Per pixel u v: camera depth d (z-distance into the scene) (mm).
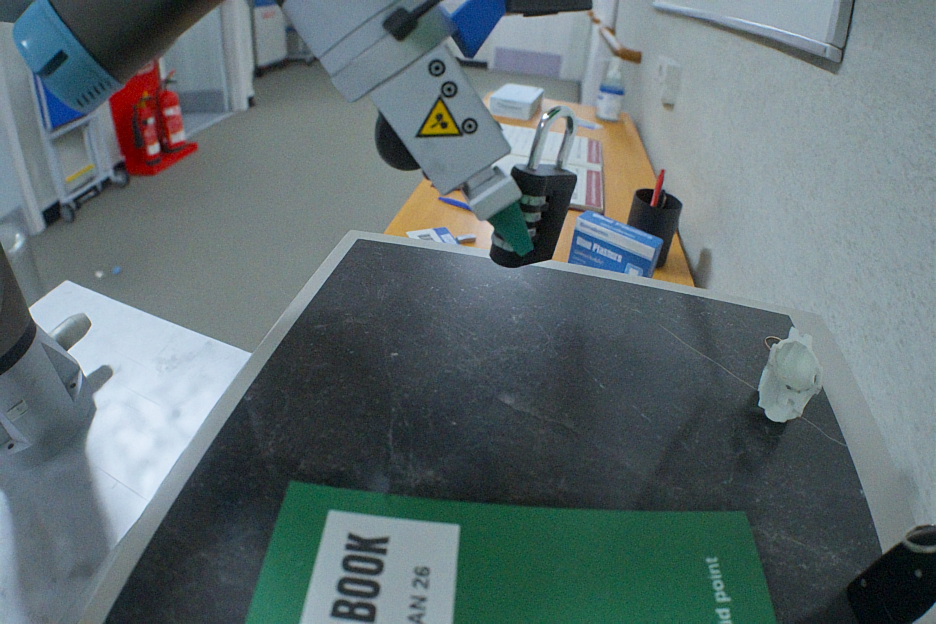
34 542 261
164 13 157
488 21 207
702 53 787
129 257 2041
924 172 236
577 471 233
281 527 189
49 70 142
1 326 270
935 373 218
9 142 1860
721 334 325
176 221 2322
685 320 335
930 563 128
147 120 2694
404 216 763
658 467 236
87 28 138
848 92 331
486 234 732
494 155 224
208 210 2423
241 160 3005
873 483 227
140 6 147
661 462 238
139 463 329
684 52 916
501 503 217
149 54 171
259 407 251
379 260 369
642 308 342
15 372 287
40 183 2169
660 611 168
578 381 281
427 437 244
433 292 341
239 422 242
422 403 262
